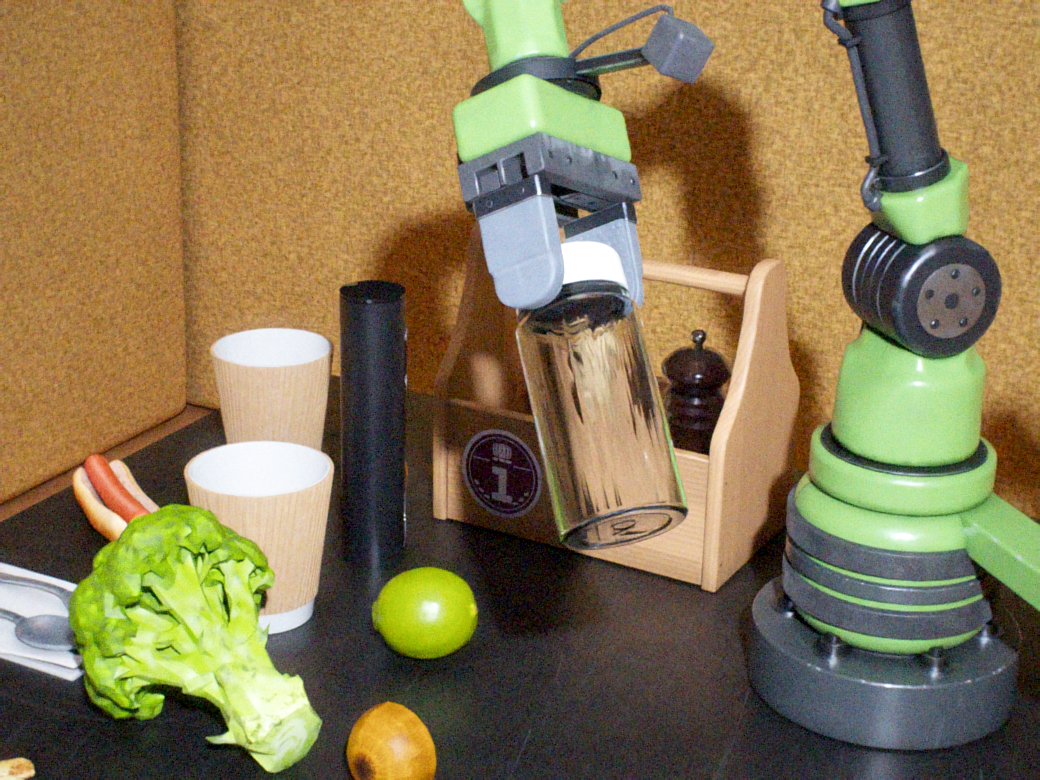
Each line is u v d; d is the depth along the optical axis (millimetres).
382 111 2165
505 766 1069
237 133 2274
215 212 2330
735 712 1136
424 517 1413
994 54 1813
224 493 1174
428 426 1603
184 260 2379
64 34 2068
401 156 2171
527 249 869
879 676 1090
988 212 1858
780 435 1362
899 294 1043
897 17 1002
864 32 1007
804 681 1109
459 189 2147
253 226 2308
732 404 1271
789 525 1134
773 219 1972
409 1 2108
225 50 2247
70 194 2122
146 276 2287
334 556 1341
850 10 1002
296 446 1258
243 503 1172
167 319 2346
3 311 2051
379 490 1304
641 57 869
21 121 2024
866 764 1081
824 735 1112
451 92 2114
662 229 2038
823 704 1103
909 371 1066
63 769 1055
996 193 1849
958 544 1079
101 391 2248
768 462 1349
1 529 1373
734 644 1223
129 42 2175
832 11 998
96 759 1066
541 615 1257
